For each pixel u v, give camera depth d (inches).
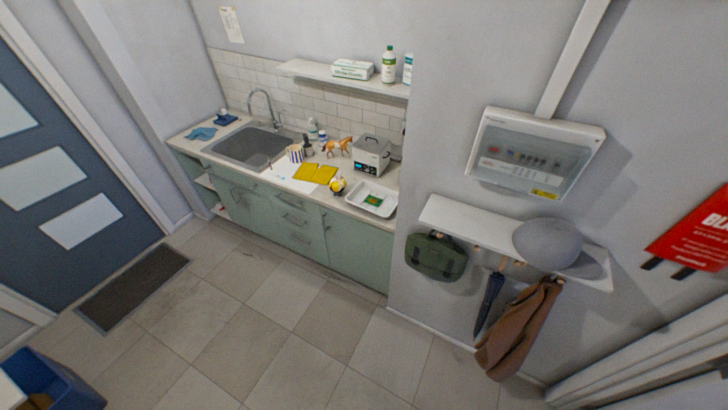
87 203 77.14
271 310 79.95
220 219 105.69
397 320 78.06
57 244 73.88
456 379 67.75
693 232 29.72
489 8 26.79
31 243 69.27
